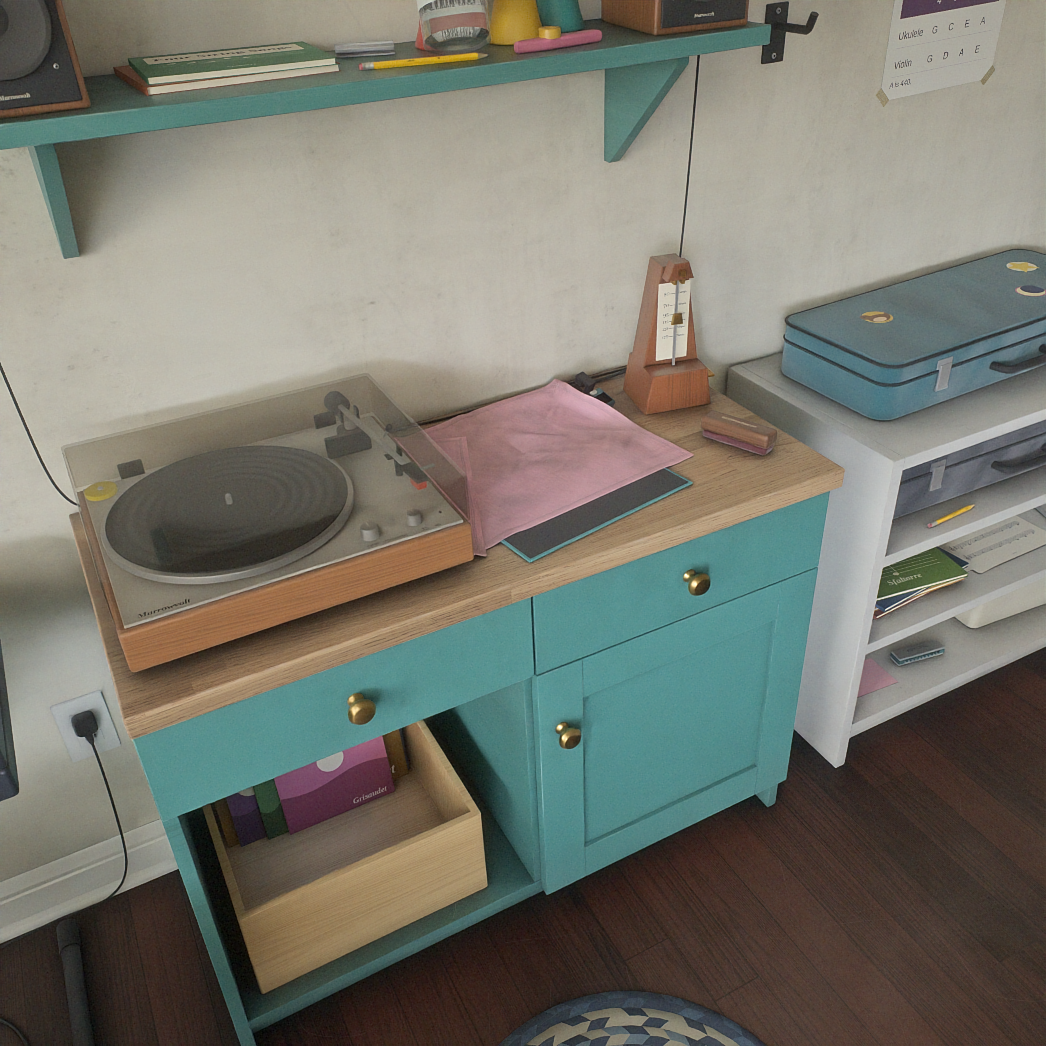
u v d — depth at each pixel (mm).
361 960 1463
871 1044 1433
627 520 1277
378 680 1174
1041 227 2016
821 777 1839
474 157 1383
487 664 1247
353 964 1458
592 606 1287
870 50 1611
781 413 1689
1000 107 1805
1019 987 1497
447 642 1197
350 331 1421
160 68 1063
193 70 1047
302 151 1273
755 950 1558
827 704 1817
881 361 1546
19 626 1405
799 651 1560
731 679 1525
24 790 1539
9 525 1330
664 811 1601
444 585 1177
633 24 1258
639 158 1507
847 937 1571
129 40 1130
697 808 1643
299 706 1137
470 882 1530
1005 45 1740
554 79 1384
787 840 1726
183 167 1217
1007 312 1679
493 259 1473
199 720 1080
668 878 1671
